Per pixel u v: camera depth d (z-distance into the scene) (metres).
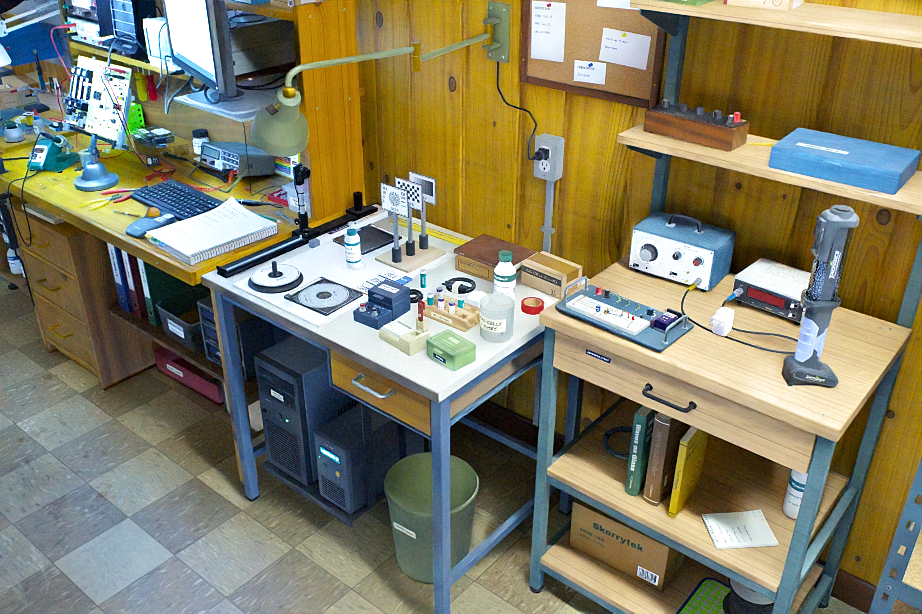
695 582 2.106
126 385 3.065
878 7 1.662
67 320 3.010
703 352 1.701
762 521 1.870
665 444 1.836
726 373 1.636
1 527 2.447
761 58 1.843
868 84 1.725
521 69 2.238
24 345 3.298
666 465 1.877
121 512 2.501
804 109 1.825
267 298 2.063
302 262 2.233
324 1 2.228
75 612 2.184
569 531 2.257
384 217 2.497
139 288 2.832
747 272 1.860
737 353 1.698
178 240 2.275
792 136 1.700
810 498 1.590
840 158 1.589
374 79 2.628
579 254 2.365
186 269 2.189
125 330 3.023
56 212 2.566
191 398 2.996
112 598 2.224
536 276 2.099
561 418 2.653
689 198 2.081
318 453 2.291
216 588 2.254
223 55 2.111
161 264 2.257
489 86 2.348
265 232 2.349
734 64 1.890
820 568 2.146
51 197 2.606
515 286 2.051
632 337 1.727
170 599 2.222
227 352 2.288
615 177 2.195
